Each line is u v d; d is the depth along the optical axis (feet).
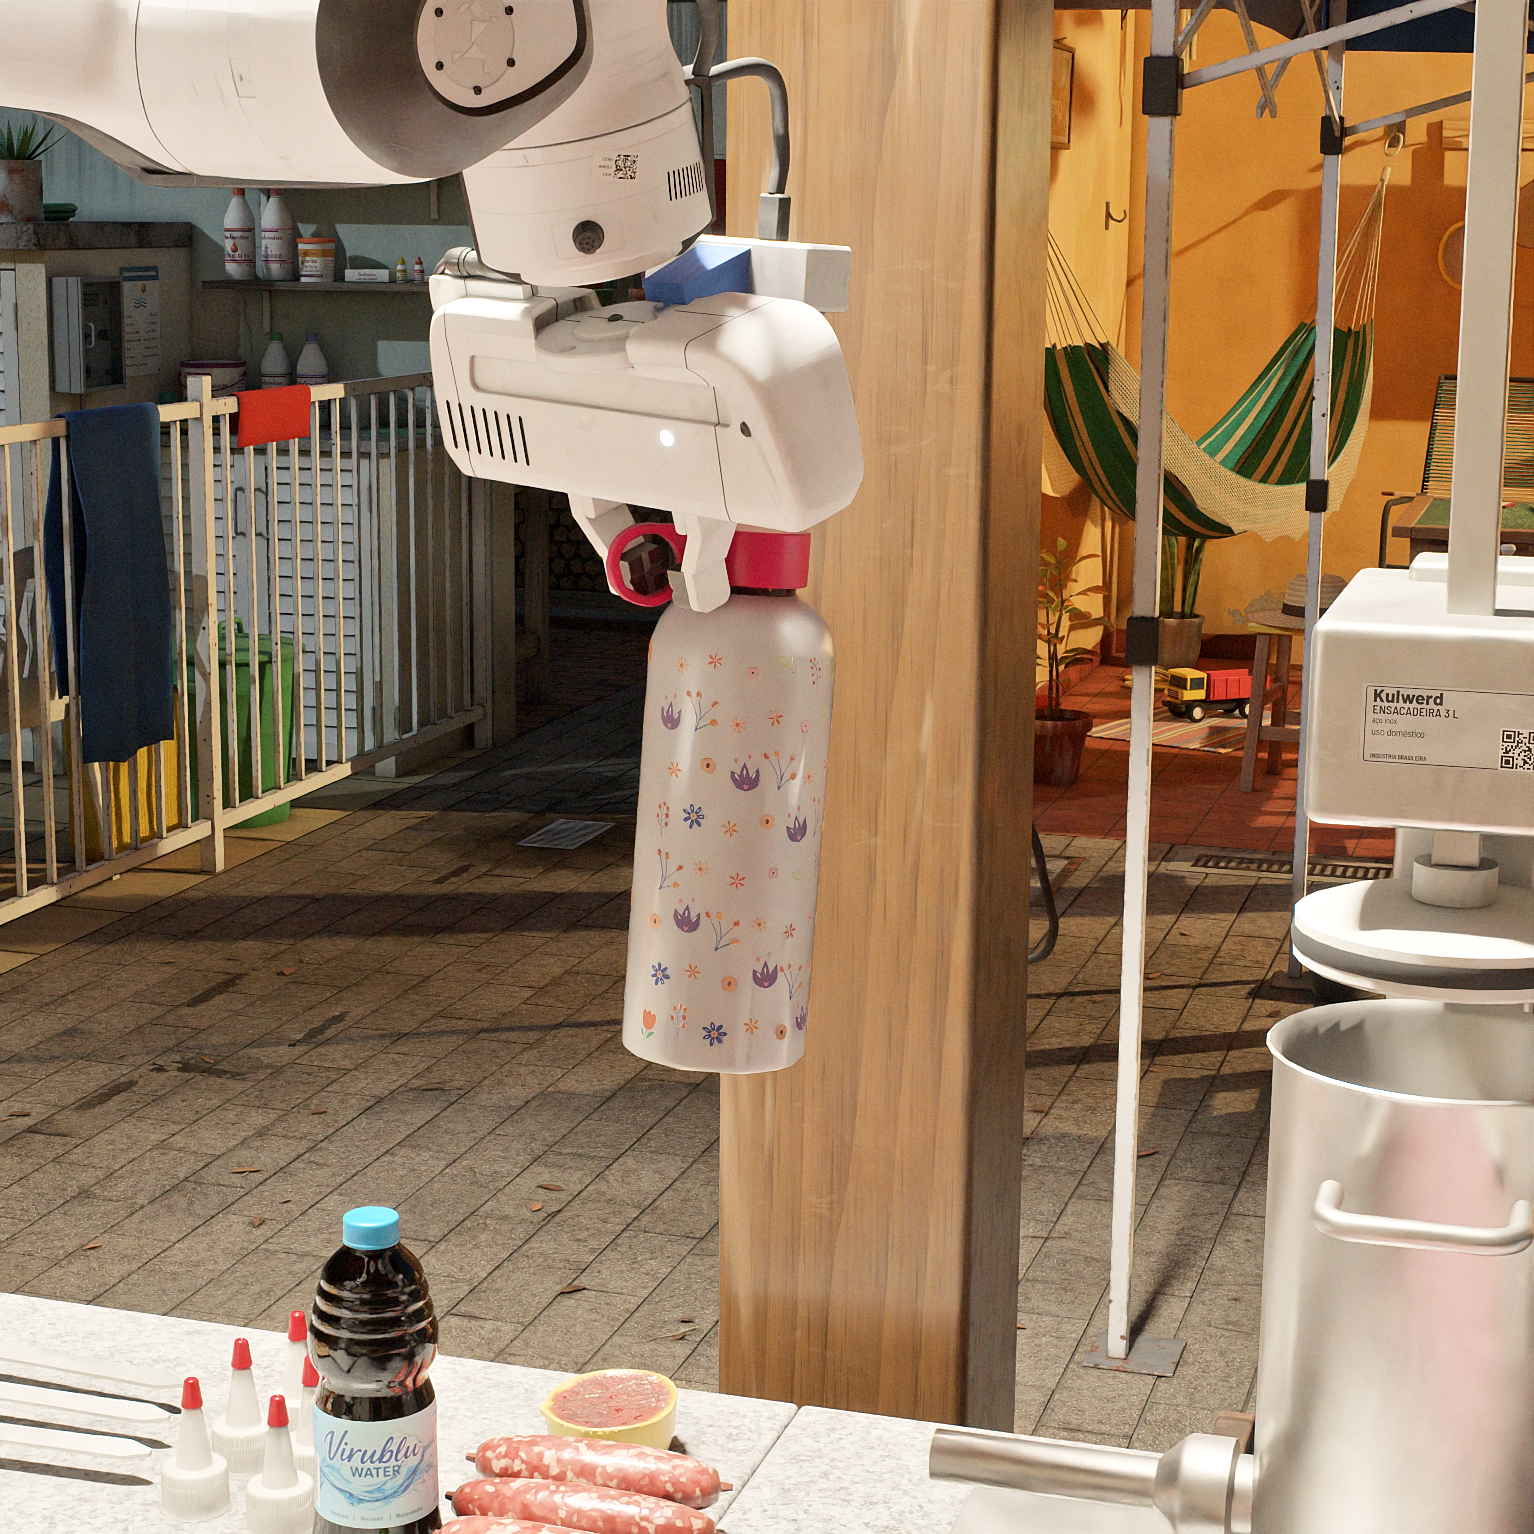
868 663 4.668
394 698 24.134
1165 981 18.335
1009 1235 5.139
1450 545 3.427
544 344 3.445
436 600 25.214
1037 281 4.822
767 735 3.570
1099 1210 14.099
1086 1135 15.250
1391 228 30.320
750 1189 4.905
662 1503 4.030
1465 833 3.485
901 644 4.645
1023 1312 12.779
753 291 3.545
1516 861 3.778
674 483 3.419
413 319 25.583
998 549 4.660
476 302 3.572
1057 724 24.409
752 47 4.537
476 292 3.599
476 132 3.013
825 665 3.615
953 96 4.455
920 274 4.523
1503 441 3.389
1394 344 30.533
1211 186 30.806
